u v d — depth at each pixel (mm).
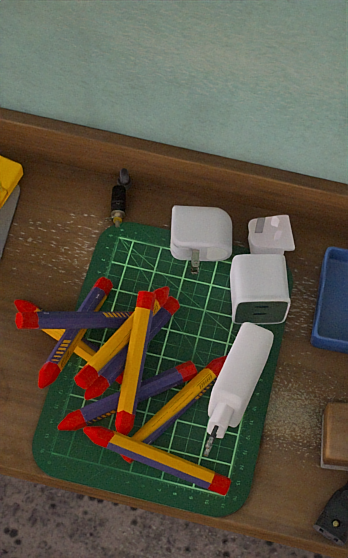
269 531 742
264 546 1672
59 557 1650
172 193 880
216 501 747
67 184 880
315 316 811
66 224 860
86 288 828
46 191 876
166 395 786
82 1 712
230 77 747
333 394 796
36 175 883
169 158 840
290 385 798
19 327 744
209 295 830
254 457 765
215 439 770
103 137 845
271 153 822
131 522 1682
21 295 826
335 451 738
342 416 751
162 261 843
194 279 836
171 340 809
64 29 744
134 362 762
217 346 808
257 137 806
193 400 774
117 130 846
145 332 767
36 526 1672
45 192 875
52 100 829
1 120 850
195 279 836
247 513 747
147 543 1667
